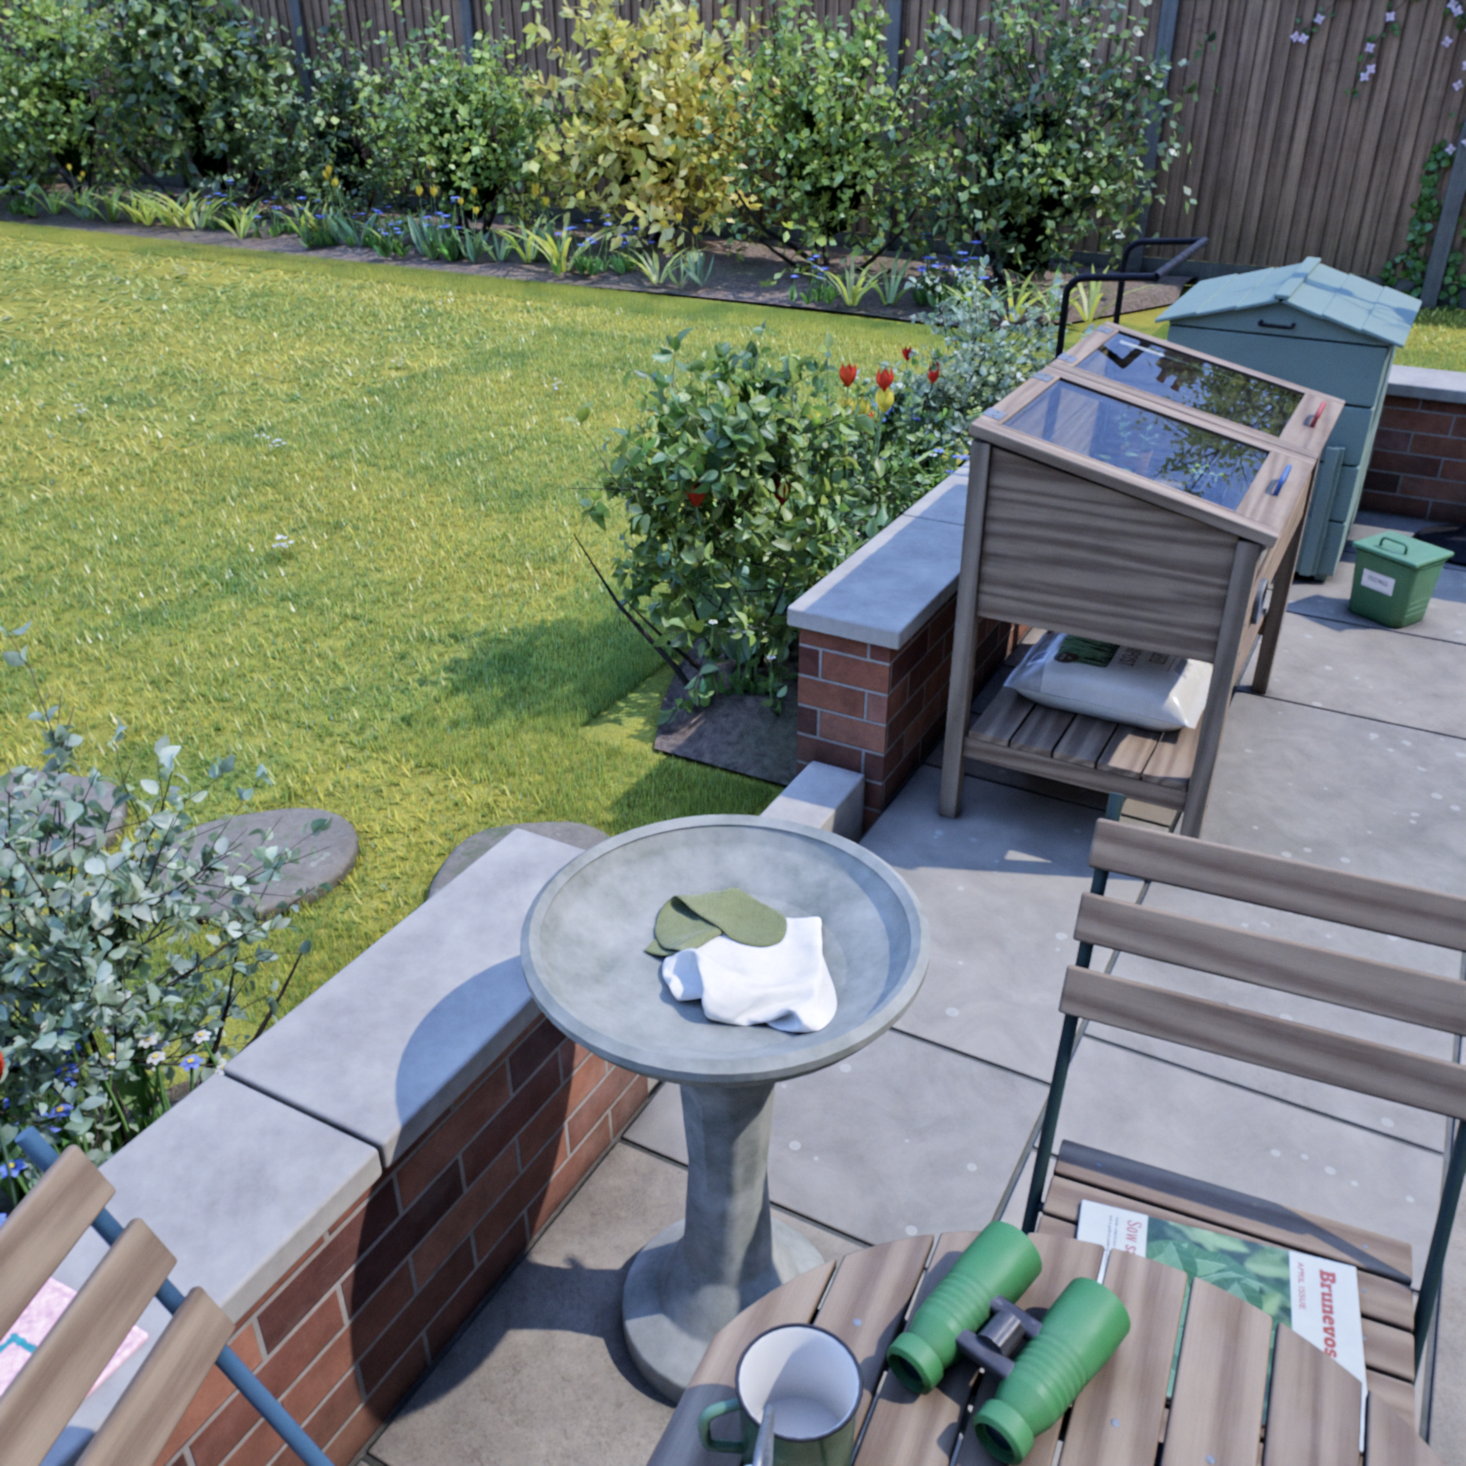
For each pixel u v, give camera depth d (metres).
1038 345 4.723
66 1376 0.962
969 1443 0.945
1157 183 8.537
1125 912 1.417
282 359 6.980
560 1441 1.683
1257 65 7.986
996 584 2.651
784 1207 2.009
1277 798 3.019
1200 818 2.651
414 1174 1.630
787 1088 2.223
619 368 6.746
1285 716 3.360
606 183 10.443
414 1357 1.733
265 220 10.087
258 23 11.360
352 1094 1.580
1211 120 8.235
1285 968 1.361
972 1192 2.031
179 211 10.618
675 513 3.492
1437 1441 1.682
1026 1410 0.926
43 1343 0.957
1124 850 1.416
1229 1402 0.973
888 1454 0.938
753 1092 1.556
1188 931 1.394
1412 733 3.283
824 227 8.526
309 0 11.004
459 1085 1.628
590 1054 1.979
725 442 3.138
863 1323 1.030
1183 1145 2.113
